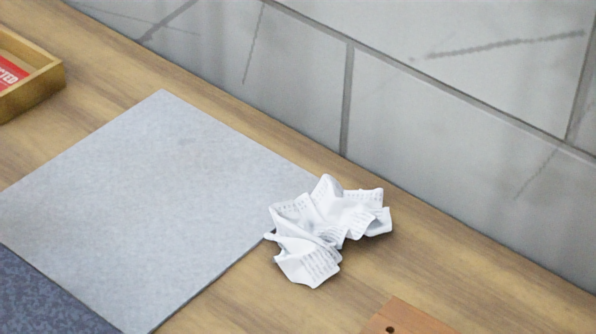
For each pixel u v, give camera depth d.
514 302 0.833
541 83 0.778
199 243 0.867
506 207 0.865
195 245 0.865
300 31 0.921
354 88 0.912
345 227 0.857
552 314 0.825
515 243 0.879
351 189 0.925
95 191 0.909
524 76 0.785
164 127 0.975
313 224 0.889
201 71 1.044
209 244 0.866
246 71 0.998
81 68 1.045
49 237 0.868
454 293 0.838
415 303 0.830
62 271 0.840
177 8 1.018
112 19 1.100
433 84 0.849
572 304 0.833
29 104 0.994
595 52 0.734
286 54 0.948
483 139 0.844
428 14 0.816
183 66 1.060
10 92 0.967
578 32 0.734
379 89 0.893
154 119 0.983
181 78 1.037
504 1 0.762
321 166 0.946
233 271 0.850
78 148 0.950
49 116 0.989
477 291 0.841
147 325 0.802
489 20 0.780
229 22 0.978
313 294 0.834
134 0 1.058
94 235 0.871
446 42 0.818
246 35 0.971
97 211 0.891
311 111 0.965
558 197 0.823
